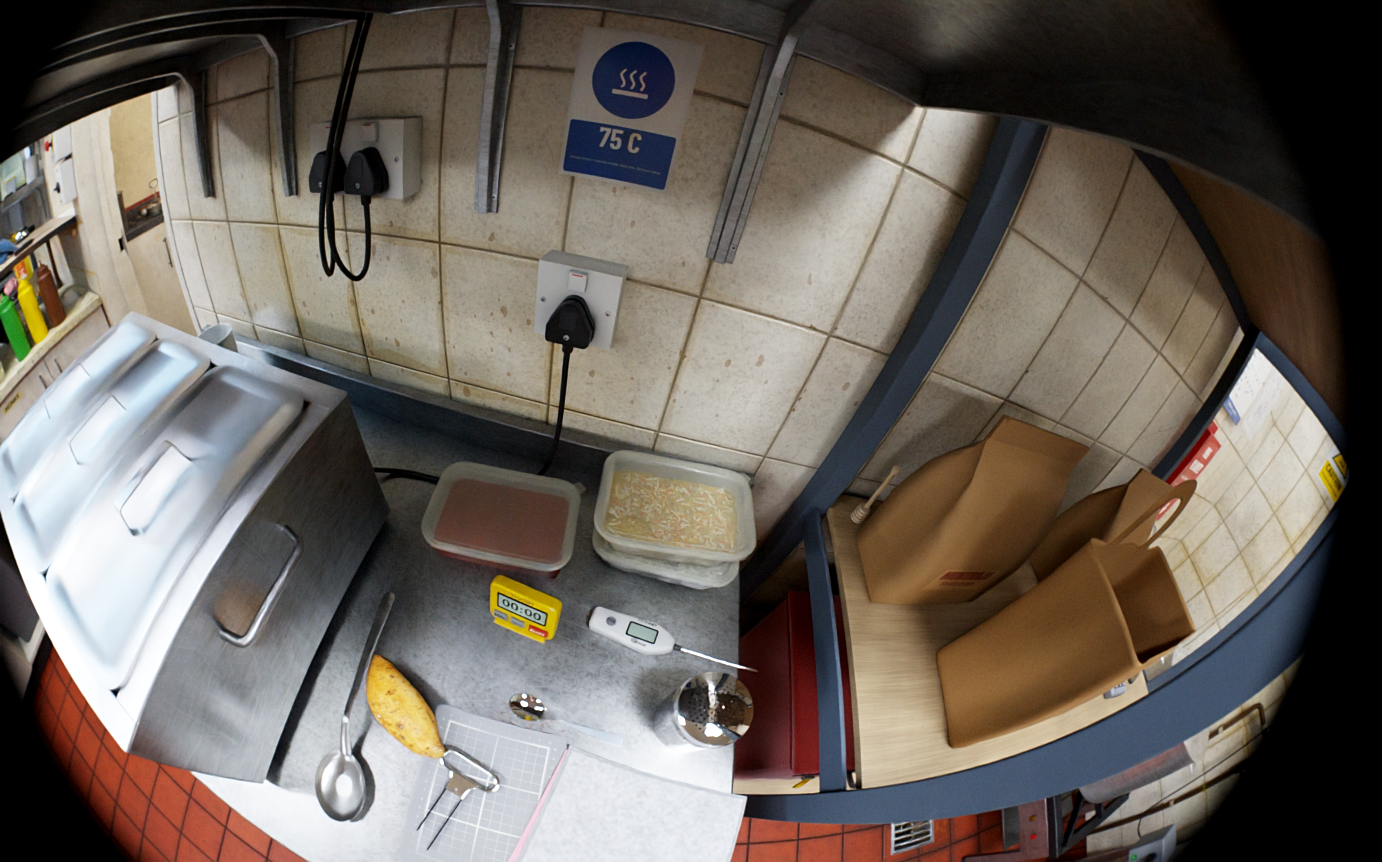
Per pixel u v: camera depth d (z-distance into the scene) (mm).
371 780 225
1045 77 119
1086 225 288
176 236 420
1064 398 433
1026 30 93
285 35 235
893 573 415
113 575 111
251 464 234
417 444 553
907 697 341
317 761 215
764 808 340
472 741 290
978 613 437
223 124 305
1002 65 146
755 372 487
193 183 358
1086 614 206
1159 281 282
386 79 303
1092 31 56
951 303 344
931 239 354
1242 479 398
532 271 439
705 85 303
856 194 344
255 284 480
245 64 255
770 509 640
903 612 432
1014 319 384
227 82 265
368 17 234
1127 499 361
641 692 373
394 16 257
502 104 321
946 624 421
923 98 259
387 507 438
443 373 546
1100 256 302
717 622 454
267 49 227
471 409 551
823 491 528
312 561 294
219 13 98
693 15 252
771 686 552
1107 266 305
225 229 416
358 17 232
